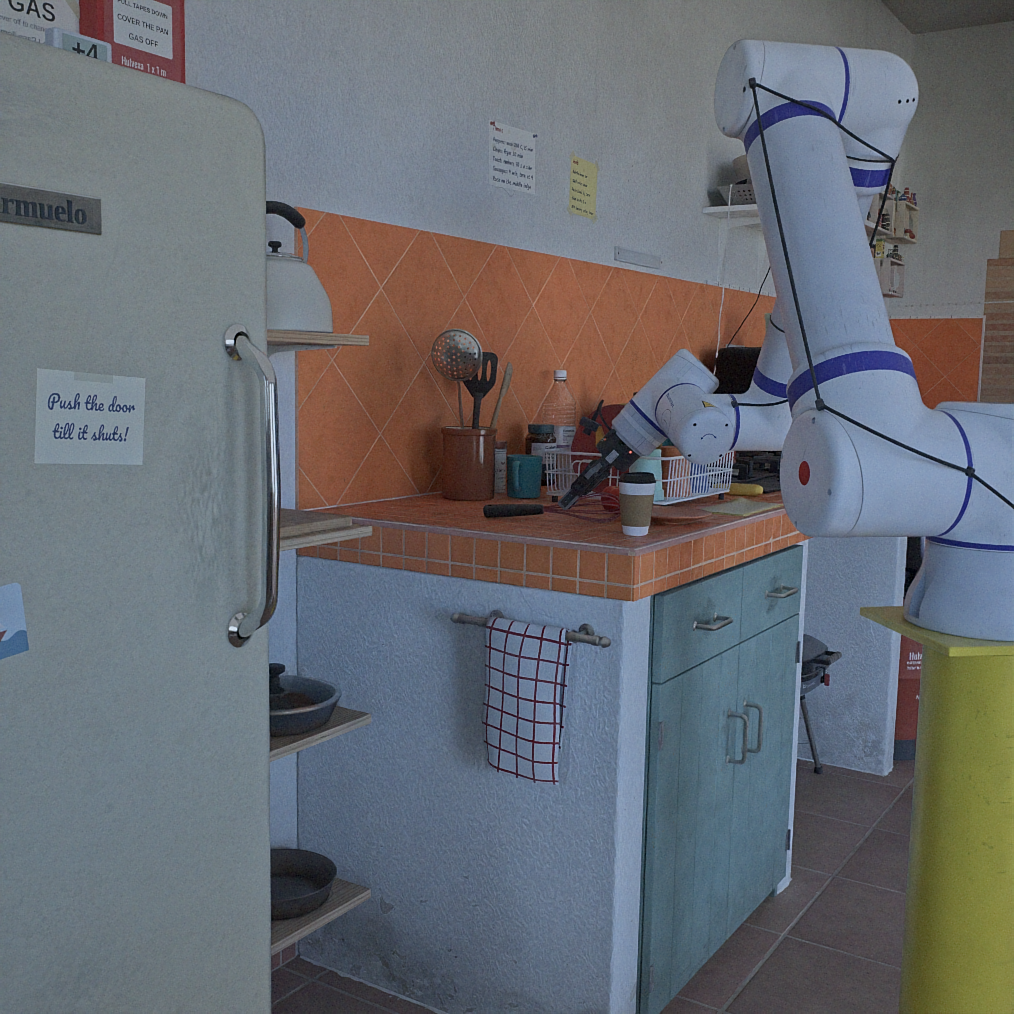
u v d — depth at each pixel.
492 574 1.997
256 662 1.279
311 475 2.254
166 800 1.184
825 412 1.354
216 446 1.202
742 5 3.901
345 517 2.021
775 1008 2.192
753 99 1.574
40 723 1.048
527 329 2.888
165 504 1.150
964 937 1.443
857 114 1.612
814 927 2.517
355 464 2.365
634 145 3.316
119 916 1.145
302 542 1.897
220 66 1.984
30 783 1.045
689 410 1.924
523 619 1.970
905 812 3.195
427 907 2.149
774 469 3.128
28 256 0.998
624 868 1.942
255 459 1.251
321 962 2.316
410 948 2.182
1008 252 5.494
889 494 1.326
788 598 2.497
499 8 2.682
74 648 1.073
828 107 1.568
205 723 1.221
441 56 2.510
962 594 1.389
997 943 1.440
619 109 3.221
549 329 2.979
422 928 2.161
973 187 5.580
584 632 1.889
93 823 1.108
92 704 1.096
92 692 1.094
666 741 1.996
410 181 2.455
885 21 5.348
